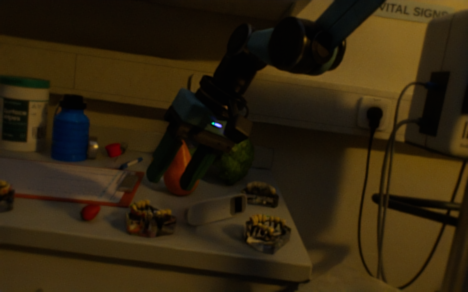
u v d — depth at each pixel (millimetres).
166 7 1016
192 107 463
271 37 406
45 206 587
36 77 983
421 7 1013
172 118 504
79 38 1029
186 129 476
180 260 516
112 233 526
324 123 1001
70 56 975
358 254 1122
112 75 982
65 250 514
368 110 984
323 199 1096
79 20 1021
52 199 612
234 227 610
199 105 467
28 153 879
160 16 1020
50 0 1014
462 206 682
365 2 348
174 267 530
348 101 992
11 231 510
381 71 1041
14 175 698
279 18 971
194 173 536
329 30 384
